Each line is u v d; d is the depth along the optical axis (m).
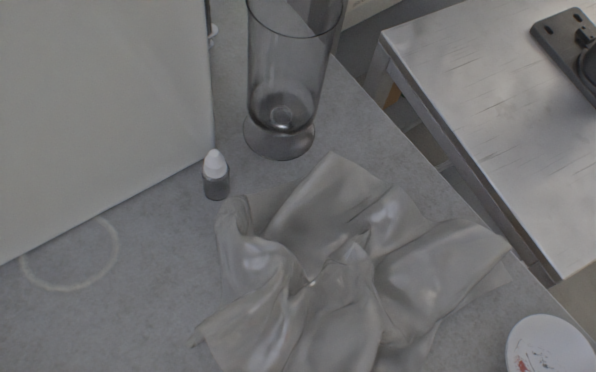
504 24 0.658
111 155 0.391
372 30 0.974
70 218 0.423
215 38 0.552
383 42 0.621
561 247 0.532
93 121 0.351
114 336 0.411
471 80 0.608
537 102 0.612
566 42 0.649
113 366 0.402
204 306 0.431
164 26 0.325
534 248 0.535
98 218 0.448
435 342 0.454
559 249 0.530
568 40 0.651
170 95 0.380
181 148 0.446
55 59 0.294
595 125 0.612
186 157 0.462
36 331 0.404
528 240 0.538
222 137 0.503
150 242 0.446
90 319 0.413
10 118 0.307
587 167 0.583
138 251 0.441
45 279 0.420
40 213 0.393
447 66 0.611
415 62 0.605
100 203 0.433
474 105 0.593
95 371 0.399
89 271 0.428
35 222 0.398
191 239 0.454
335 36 0.753
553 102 0.616
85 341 0.406
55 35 0.282
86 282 0.424
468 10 0.657
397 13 1.004
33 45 0.279
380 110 0.552
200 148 0.466
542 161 0.575
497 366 0.455
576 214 0.553
